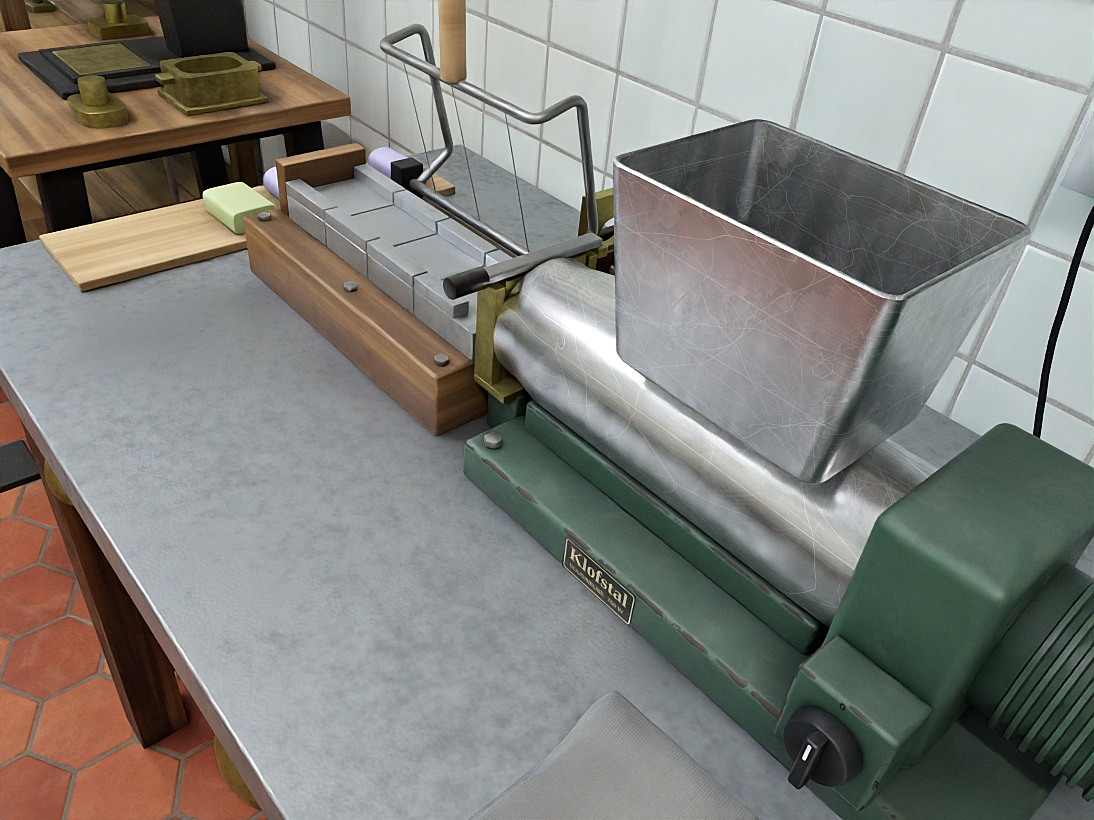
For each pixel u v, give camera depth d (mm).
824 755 486
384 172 1185
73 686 1518
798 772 491
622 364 635
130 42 1421
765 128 609
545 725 578
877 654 504
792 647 595
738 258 482
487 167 1296
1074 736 456
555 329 674
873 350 444
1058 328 713
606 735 557
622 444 638
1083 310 770
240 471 744
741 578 608
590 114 1141
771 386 505
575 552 664
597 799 534
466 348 779
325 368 870
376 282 864
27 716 1466
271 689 583
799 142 593
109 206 1850
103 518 690
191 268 1000
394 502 730
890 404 515
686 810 522
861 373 456
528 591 667
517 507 708
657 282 542
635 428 623
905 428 870
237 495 722
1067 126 729
